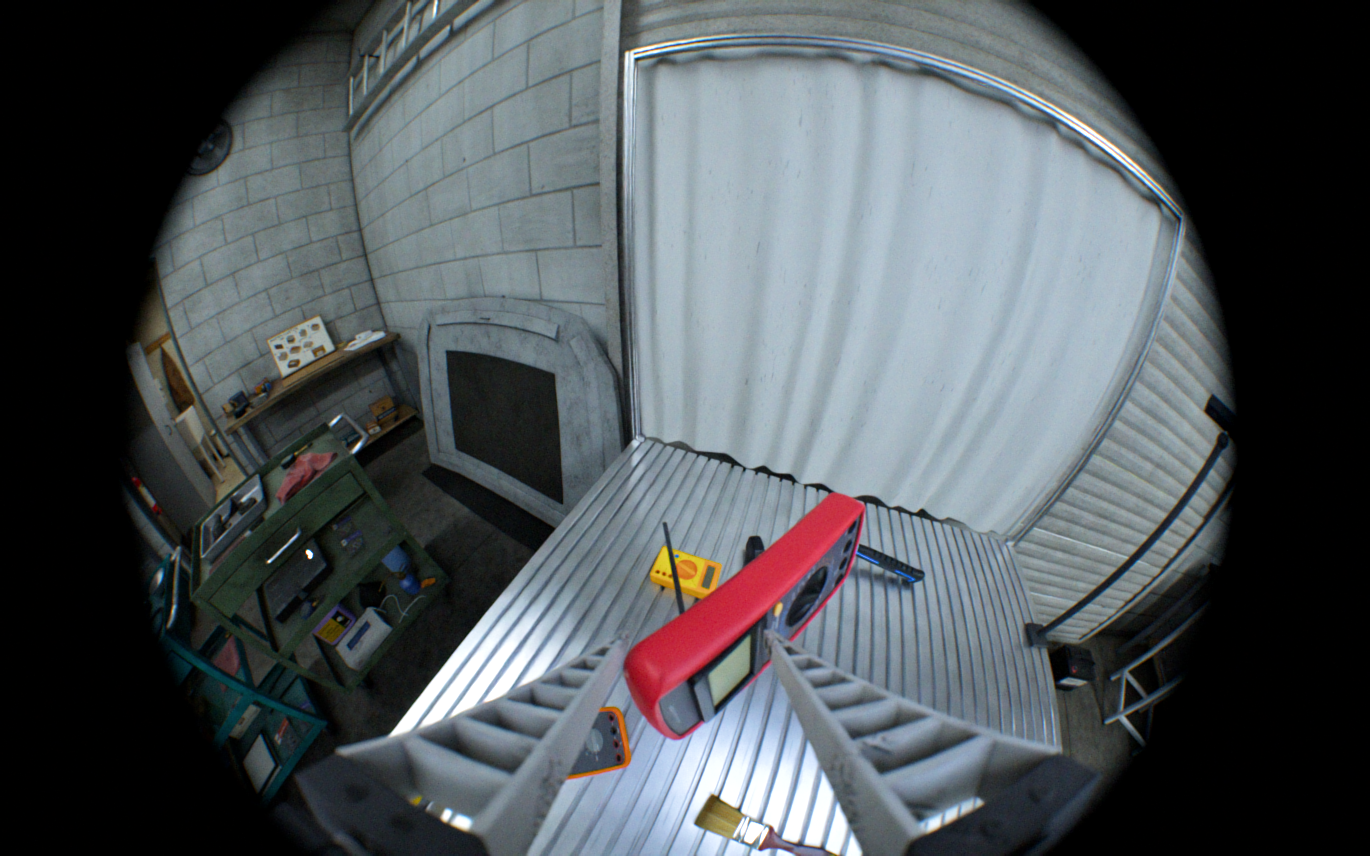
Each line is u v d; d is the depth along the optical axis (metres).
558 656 0.426
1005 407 0.457
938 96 0.229
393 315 1.688
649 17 0.385
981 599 0.467
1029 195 0.246
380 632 0.771
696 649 0.114
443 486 1.651
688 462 0.830
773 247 0.509
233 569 0.273
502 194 0.877
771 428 0.753
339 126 0.771
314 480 0.523
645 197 0.545
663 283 0.634
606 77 0.491
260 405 0.808
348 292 1.443
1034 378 0.405
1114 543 0.480
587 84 0.567
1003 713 0.262
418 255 1.237
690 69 0.355
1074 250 0.243
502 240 1.000
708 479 0.779
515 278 1.080
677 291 0.649
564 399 1.163
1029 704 0.251
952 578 0.518
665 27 0.402
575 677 0.086
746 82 0.348
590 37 0.463
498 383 1.309
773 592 0.136
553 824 0.211
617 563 0.585
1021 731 0.219
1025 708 0.249
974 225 0.334
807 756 0.298
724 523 0.680
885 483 0.701
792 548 0.160
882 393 0.566
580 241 0.891
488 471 1.579
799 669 0.094
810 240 0.481
